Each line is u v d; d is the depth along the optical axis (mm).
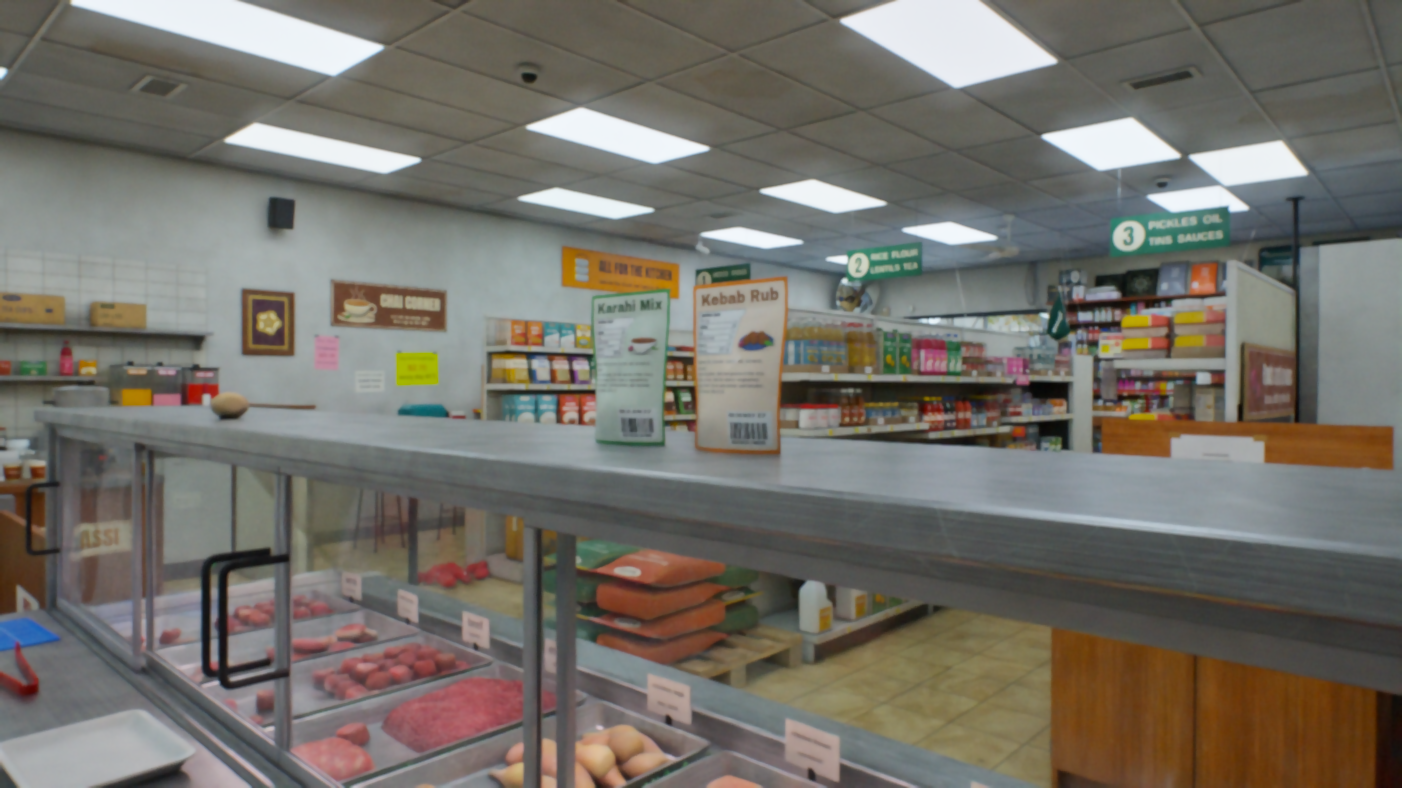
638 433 813
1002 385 6729
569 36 4137
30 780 1090
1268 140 5841
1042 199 7696
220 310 6590
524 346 5956
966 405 5474
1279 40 4153
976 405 5802
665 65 4510
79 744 1203
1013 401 6230
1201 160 6323
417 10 3864
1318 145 5951
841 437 5049
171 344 6343
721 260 10916
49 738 1201
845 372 4424
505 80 4749
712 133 5715
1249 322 3127
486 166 6615
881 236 9622
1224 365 2966
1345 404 3770
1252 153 6128
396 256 7653
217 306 6574
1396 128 5565
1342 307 3776
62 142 5850
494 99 5049
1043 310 11441
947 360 5310
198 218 6472
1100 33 4079
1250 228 9052
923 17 3892
